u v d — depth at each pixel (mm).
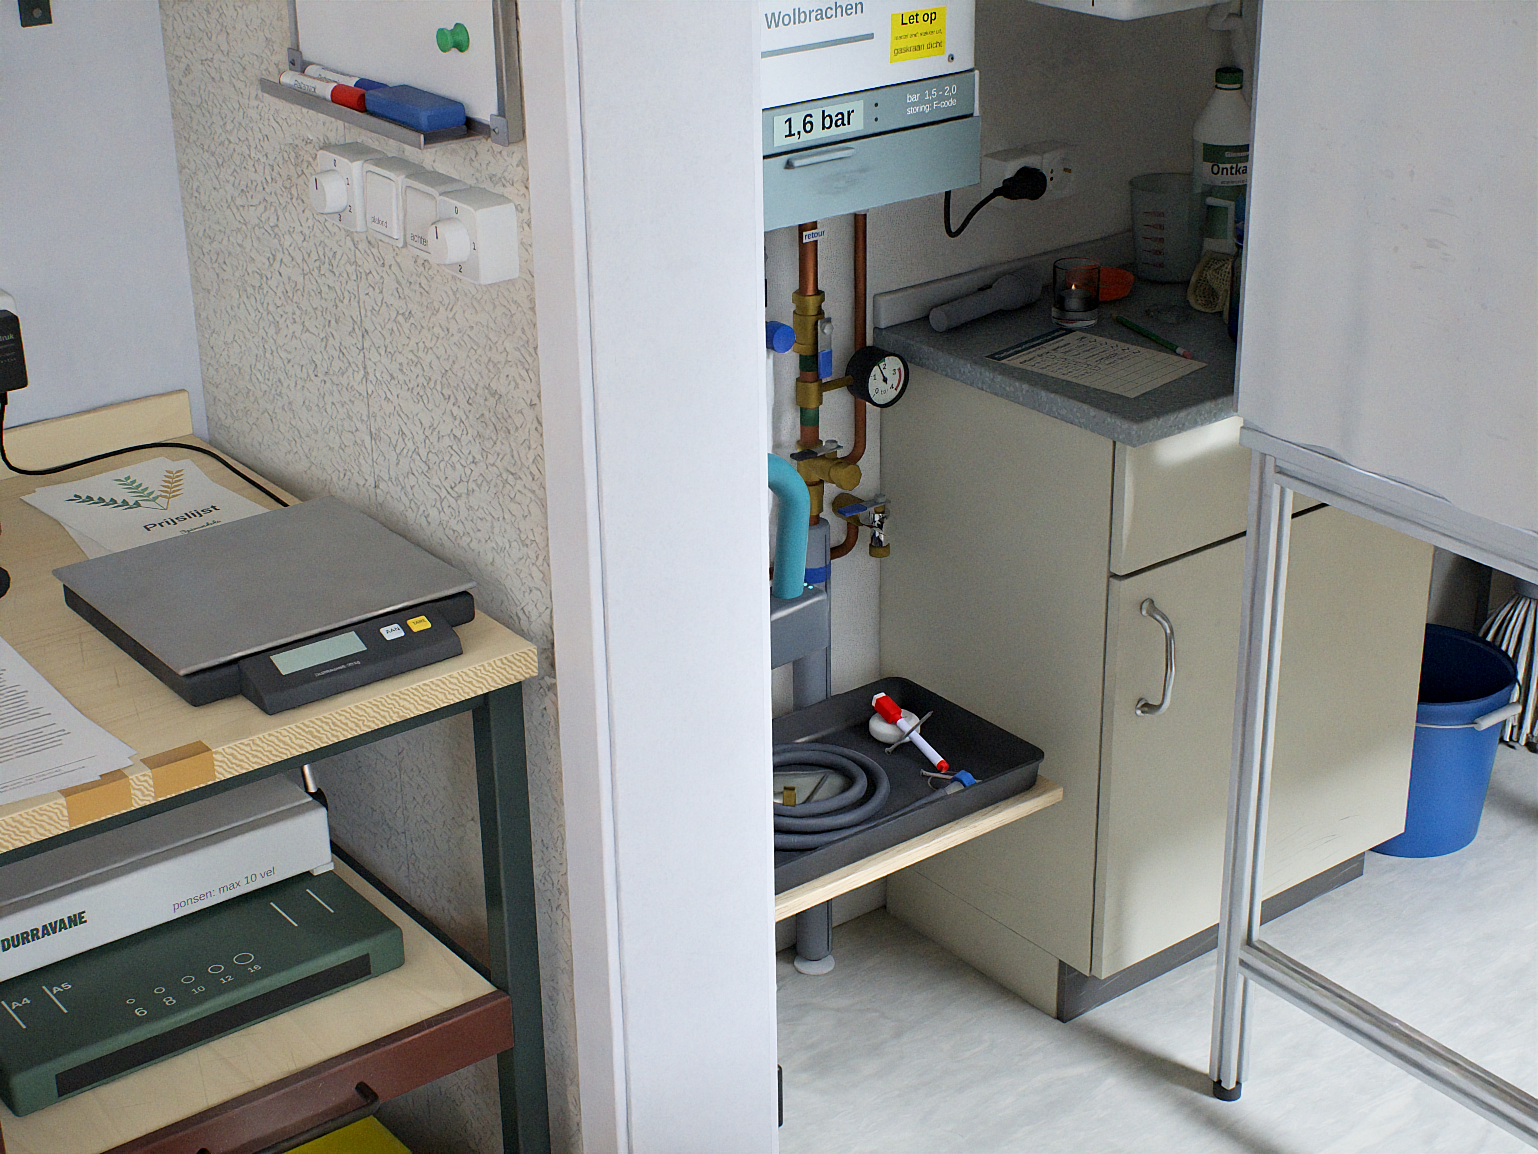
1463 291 2239
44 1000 1977
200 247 2318
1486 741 3291
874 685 2974
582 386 1799
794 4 2366
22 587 2049
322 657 1855
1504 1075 2892
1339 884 3288
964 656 2968
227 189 2235
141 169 2291
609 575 1864
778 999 3062
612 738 1923
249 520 2078
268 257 2202
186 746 1779
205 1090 1936
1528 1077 2887
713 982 2076
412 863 2294
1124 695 2777
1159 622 2734
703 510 1902
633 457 1843
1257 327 2470
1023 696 2897
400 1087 2002
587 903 2004
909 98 2496
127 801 1742
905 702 2988
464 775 2155
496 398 1930
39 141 2222
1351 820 3148
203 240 2308
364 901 2111
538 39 1721
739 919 2071
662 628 1914
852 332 2913
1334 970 3103
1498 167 2157
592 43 1704
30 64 2194
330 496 2126
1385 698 3108
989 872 3042
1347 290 2365
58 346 2295
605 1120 2081
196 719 1819
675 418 1856
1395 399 2339
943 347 2849
